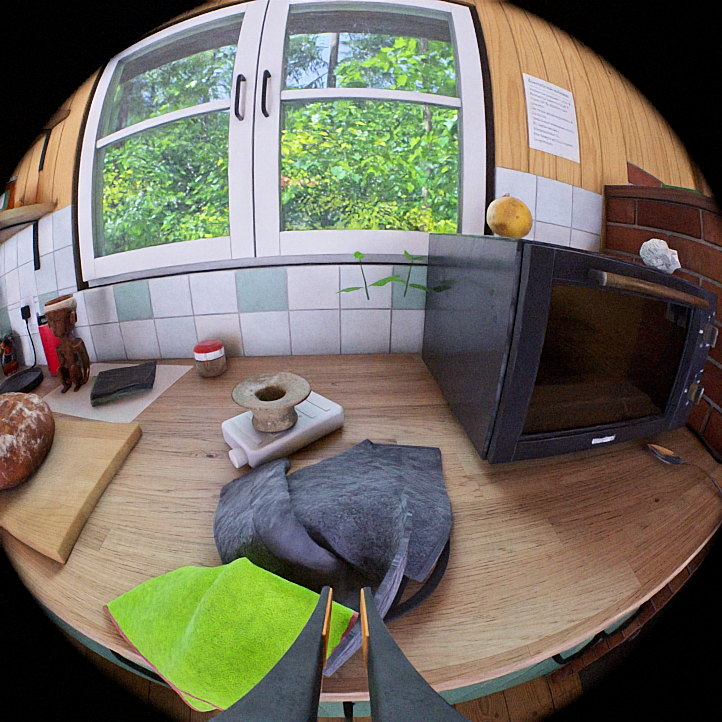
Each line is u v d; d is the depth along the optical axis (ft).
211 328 2.185
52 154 1.373
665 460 1.047
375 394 1.758
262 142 1.716
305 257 2.188
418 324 2.265
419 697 0.174
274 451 1.196
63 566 0.592
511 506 0.987
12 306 1.881
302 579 0.685
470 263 1.201
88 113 1.361
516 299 0.896
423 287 1.747
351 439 1.381
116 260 1.930
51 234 1.712
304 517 0.770
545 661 1.132
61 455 1.011
